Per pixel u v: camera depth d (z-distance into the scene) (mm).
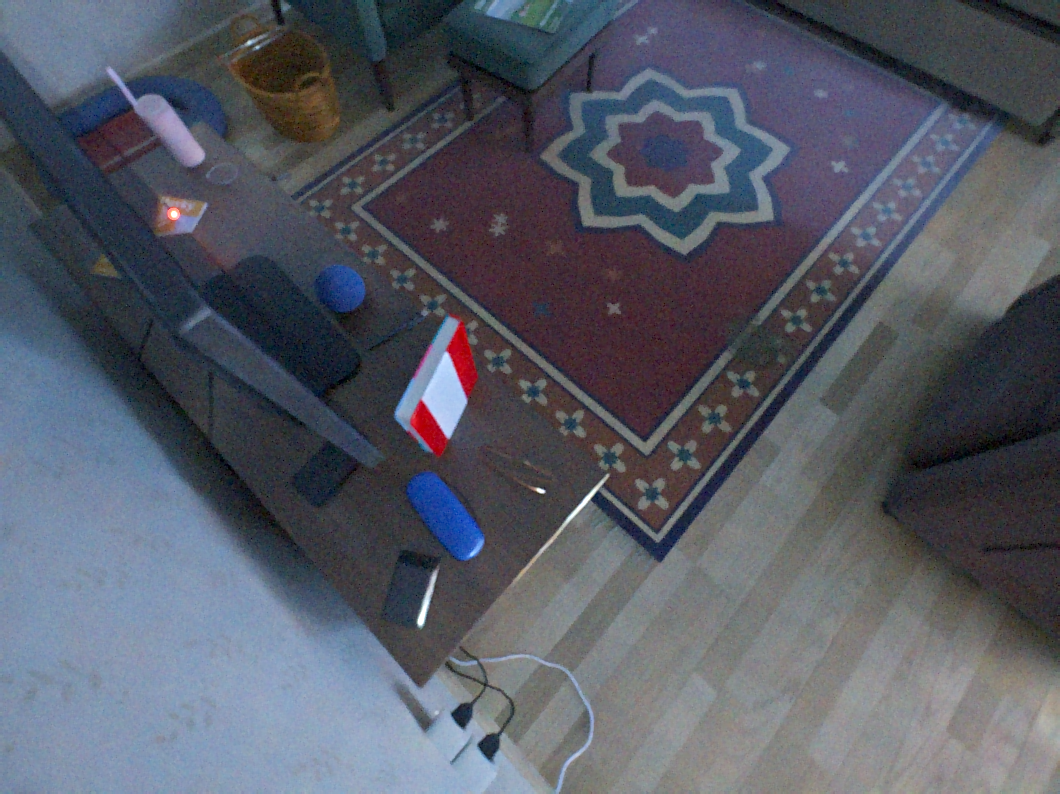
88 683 367
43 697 331
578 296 1493
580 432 1327
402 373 856
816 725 1071
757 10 2015
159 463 787
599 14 1500
